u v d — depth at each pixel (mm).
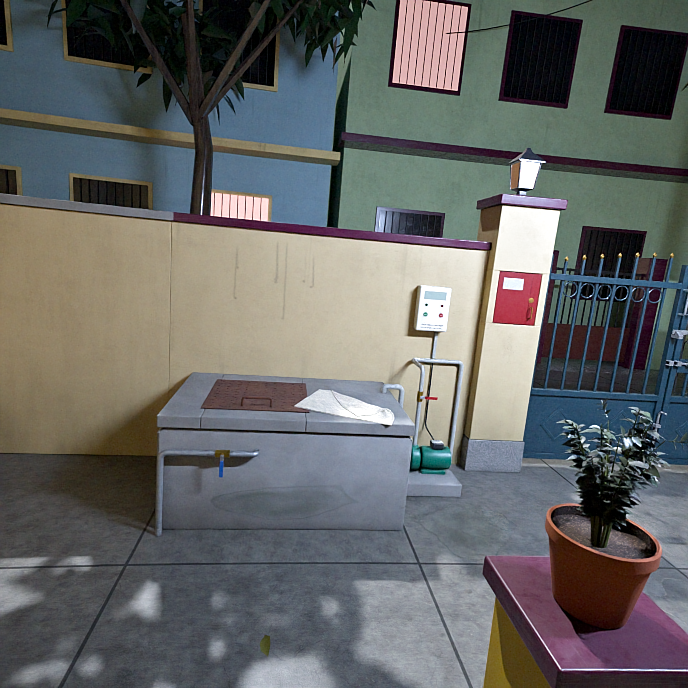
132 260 2758
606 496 1056
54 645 1580
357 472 2293
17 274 2703
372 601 1879
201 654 1580
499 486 2972
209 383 2689
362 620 1778
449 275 2993
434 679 1562
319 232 2831
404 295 2983
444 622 1806
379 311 2984
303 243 2851
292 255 2857
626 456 1082
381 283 2952
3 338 2758
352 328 2984
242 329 2905
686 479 3363
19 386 2817
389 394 2776
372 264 2923
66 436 2902
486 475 3114
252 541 2195
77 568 1940
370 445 2275
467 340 3088
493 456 3155
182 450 2131
